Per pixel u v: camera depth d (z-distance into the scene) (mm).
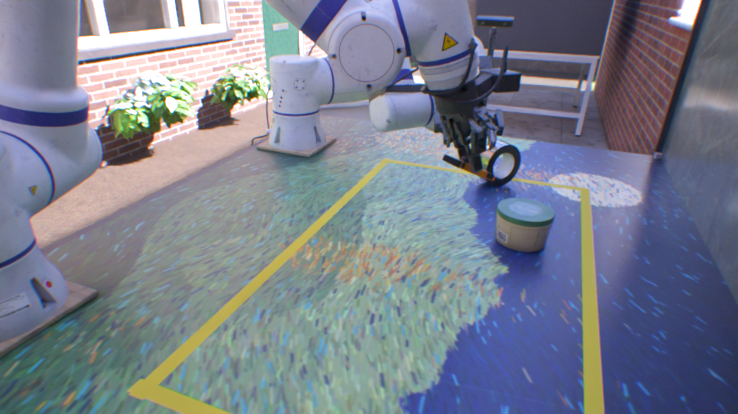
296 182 1339
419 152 1599
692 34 1428
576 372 697
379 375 684
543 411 632
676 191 1330
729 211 964
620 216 1178
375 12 578
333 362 706
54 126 794
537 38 4274
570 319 808
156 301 832
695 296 877
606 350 741
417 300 849
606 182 1382
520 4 4215
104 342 736
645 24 3554
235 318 794
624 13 4841
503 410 632
